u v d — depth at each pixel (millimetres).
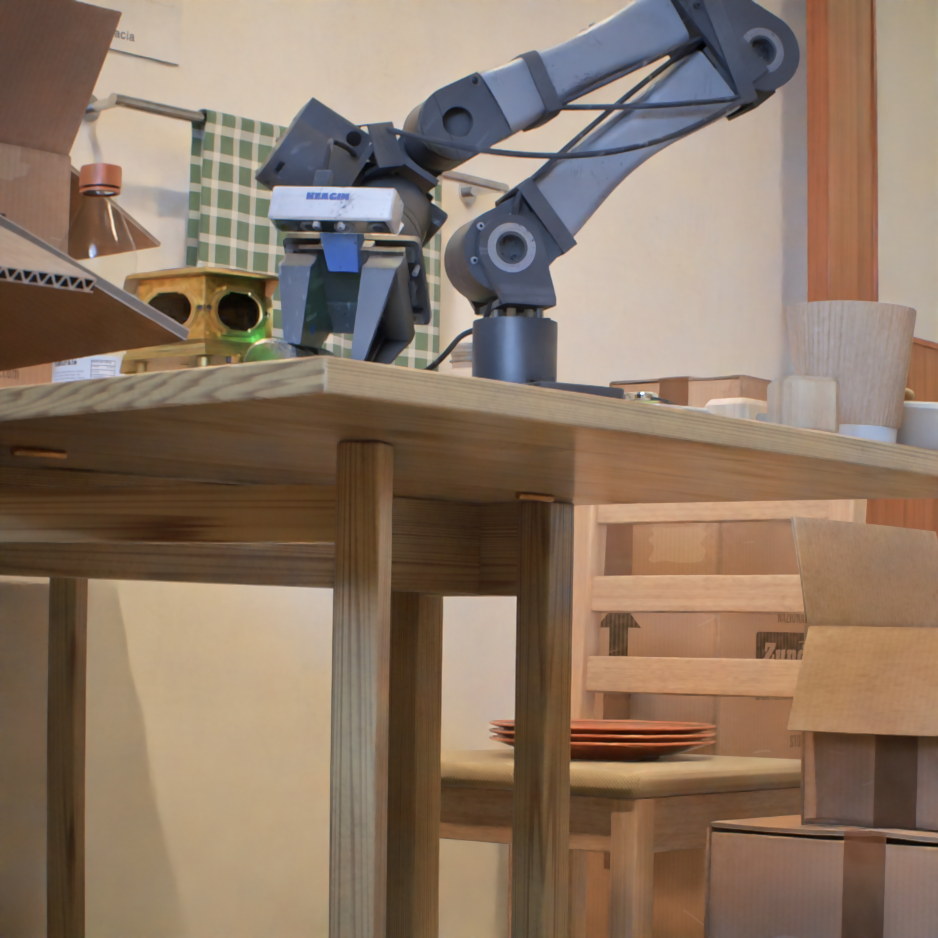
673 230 3665
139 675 2824
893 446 1773
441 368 3245
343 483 1605
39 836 2704
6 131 2108
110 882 2790
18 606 2676
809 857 2289
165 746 2859
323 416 1427
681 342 3684
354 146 1760
